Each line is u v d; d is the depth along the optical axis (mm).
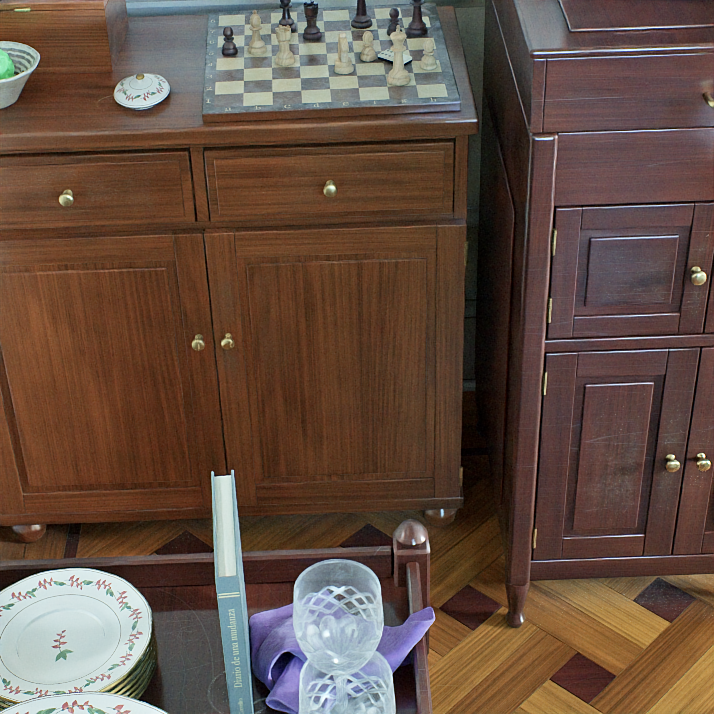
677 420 2118
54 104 2122
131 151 2099
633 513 2226
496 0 2141
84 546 2547
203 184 2136
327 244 2181
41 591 1319
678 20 1811
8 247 2167
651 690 2252
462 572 2473
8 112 2104
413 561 1364
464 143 2109
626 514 2227
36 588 1321
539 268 1950
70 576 1331
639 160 1865
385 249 2190
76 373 2309
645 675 2277
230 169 2109
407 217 2180
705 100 1797
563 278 1967
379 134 2063
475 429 2789
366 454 2426
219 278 2210
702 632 2348
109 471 2431
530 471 2161
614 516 2229
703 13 1827
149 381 2323
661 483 2189
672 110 1820
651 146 1854
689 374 2070
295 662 1271
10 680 1234
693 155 1863
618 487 2194
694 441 2143
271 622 1335
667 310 2010
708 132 1845
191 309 2242
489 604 2410
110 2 2194
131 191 2126
